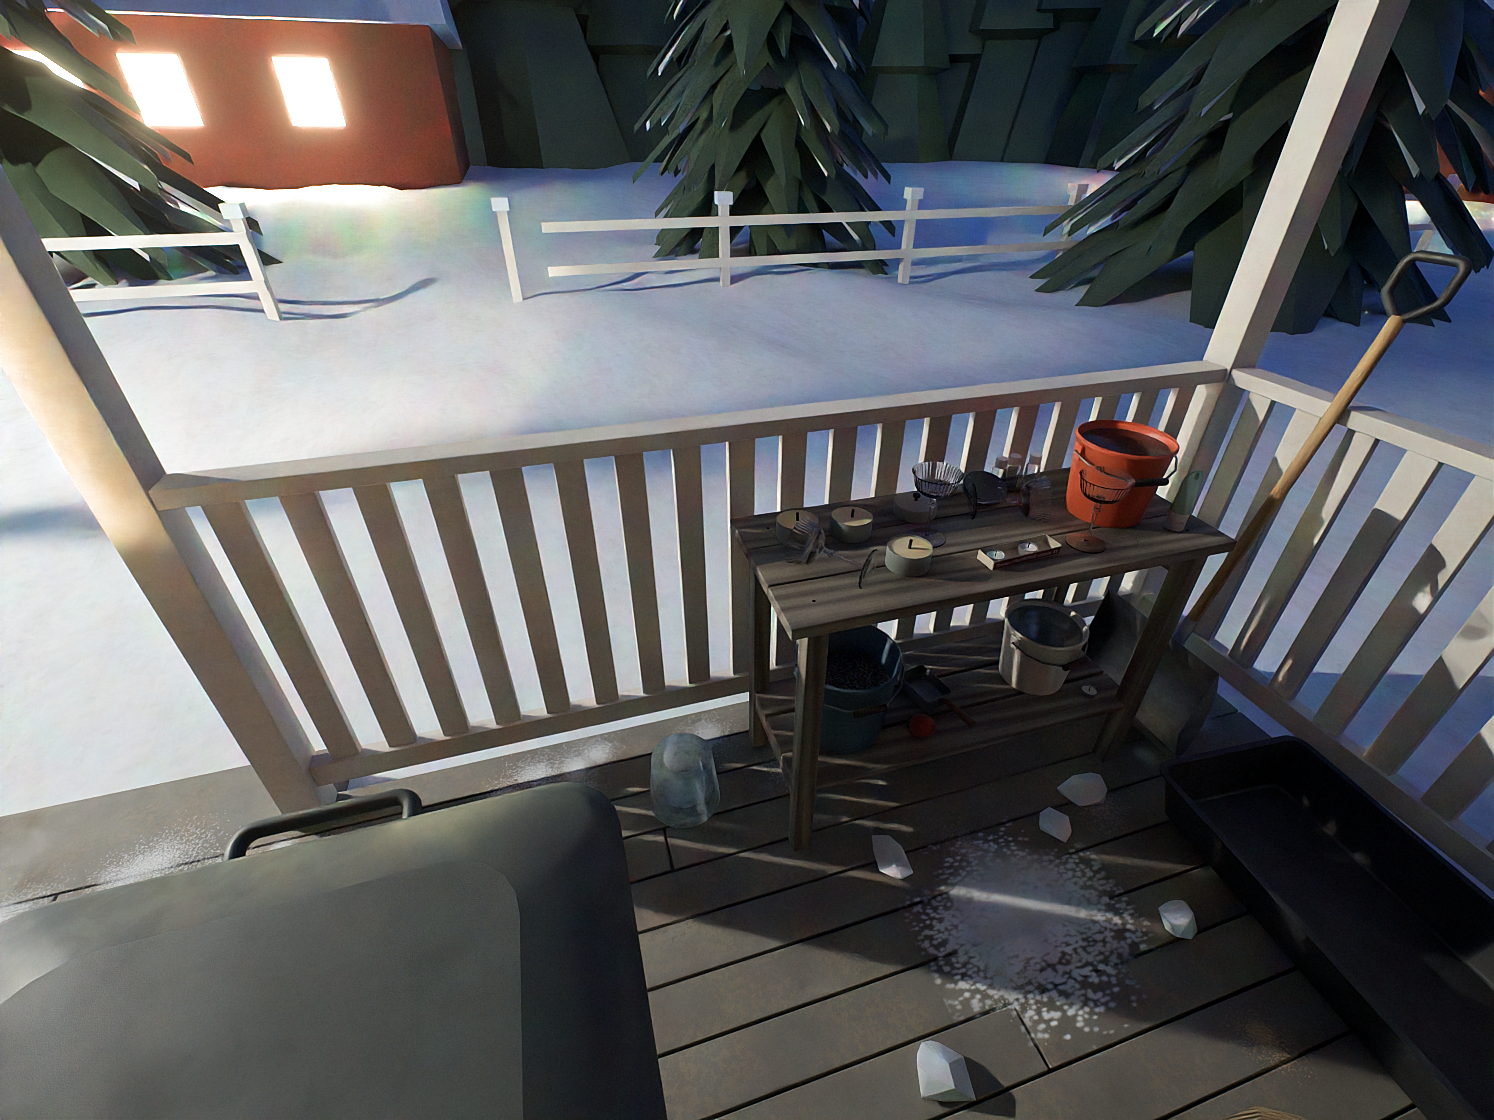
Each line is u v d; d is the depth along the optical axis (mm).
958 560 1381
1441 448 1383
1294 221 1586
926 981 1376
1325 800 1659
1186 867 1588
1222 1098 1214
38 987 442
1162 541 1447
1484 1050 1263
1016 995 1353
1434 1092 1143
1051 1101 1209
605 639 1677
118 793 1893
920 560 1310
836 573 1341
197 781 1929
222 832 1654
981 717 1692
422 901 492
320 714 1545
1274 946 1437
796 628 1195
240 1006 433
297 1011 431
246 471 1239
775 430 1477
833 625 1217
